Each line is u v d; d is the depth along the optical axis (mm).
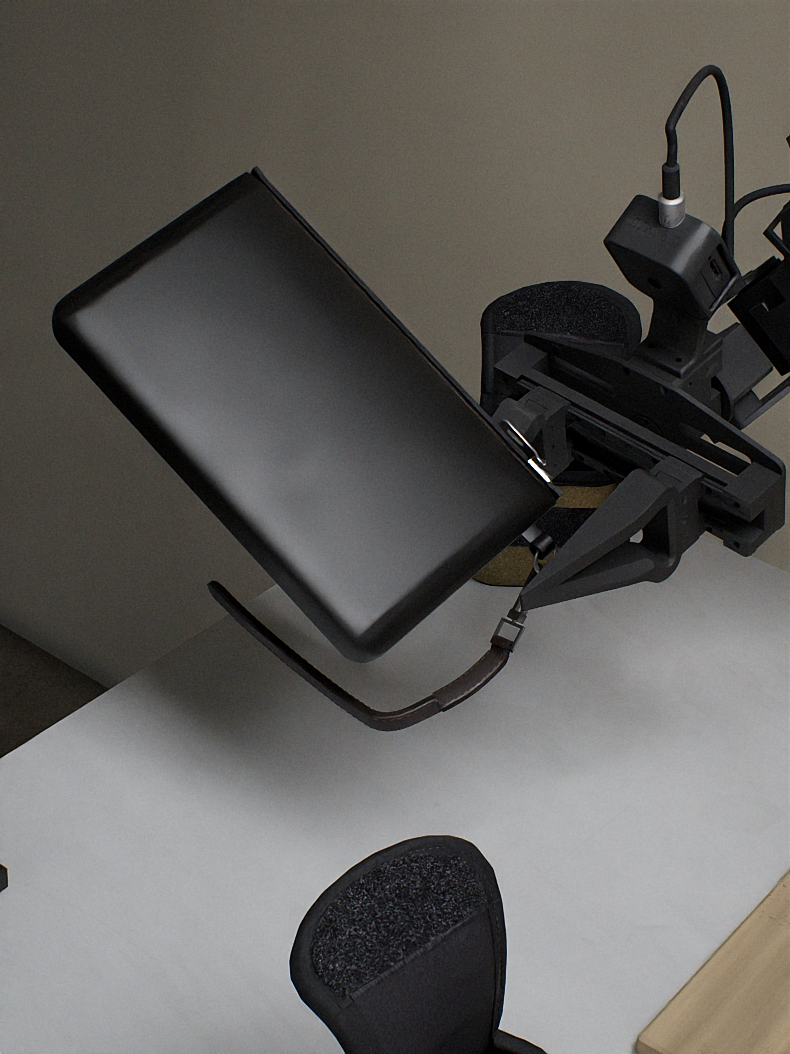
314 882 872
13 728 2126
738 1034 799
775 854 910
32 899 851
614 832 915
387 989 647
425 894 663
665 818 926
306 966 642
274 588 1063
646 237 814
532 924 860
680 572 1105
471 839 904
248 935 842
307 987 638
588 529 827
